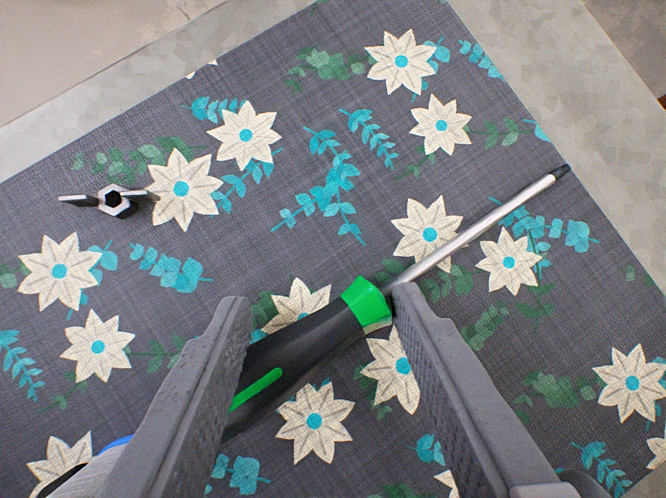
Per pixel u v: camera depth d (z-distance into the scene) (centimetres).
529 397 16.7
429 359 10.1
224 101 17.7
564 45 19.2
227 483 15.7
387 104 18.1
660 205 18.4
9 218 16.6
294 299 16.8
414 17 18.7
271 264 16.9
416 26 18.6
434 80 18.3
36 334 16.0
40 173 16.9
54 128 17.4
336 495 15.9
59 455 15.5
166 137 17.3
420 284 17.1
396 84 18.2
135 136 17.3
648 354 17.2
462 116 18.2
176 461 7.5
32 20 101.2
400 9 18.7
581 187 18.0
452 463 8.8
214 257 16.8
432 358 10.1
